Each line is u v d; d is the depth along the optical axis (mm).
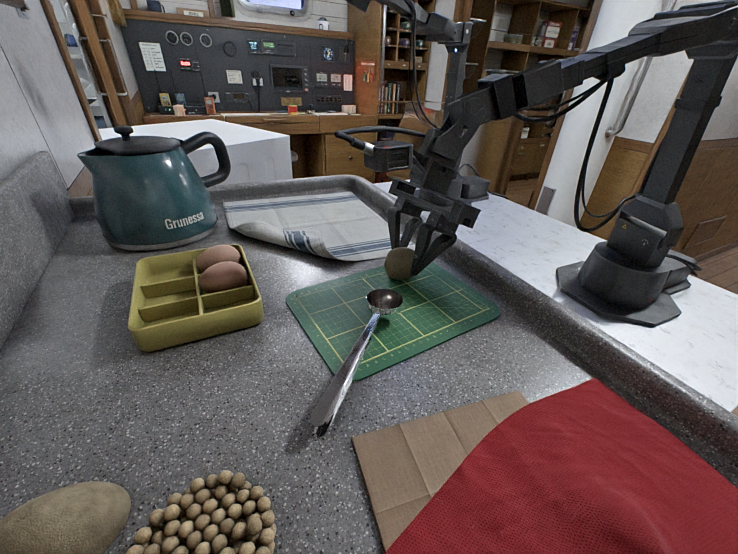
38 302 401
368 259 534
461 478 250
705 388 466
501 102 384
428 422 289
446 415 296
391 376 335
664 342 545
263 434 276
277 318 400
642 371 323
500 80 375
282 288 453
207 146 1319
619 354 340
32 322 372
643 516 218
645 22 431
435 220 410
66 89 791
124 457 254
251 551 187
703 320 602
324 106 2988
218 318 357
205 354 346
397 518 226
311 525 224
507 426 288
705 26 371
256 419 287
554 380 342
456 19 2409
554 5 3380
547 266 740
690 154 499
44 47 715
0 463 246
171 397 301
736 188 2272
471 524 225
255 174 1518
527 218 981
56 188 557
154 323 375
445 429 284
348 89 3005
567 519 228
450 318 414
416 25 775
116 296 419
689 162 506
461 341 384
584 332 368
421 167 400
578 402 318
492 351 373
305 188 780
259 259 515
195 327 350
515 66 3619
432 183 419
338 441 274
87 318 382
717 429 279
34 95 604
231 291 404
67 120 745
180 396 302
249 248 543
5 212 399
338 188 818
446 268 523
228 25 2399
